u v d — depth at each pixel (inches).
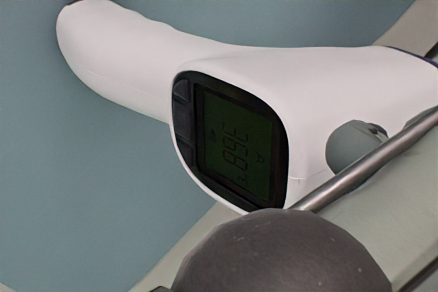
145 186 11.76
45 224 10.71
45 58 9.28
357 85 5.53
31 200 10.30
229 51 6.62
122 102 7.60
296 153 5.05
